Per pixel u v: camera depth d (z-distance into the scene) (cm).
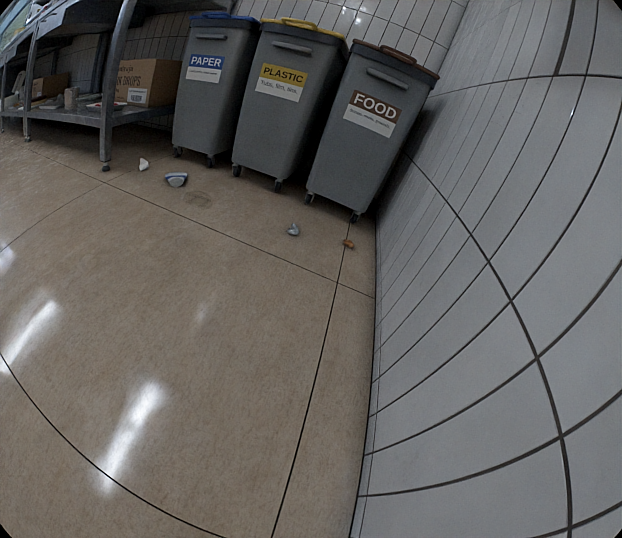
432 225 48.8
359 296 66.8
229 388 37.0
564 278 14.1
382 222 96.6
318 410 39.3
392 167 115.3
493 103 32.6
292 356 46.3
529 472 9.1
